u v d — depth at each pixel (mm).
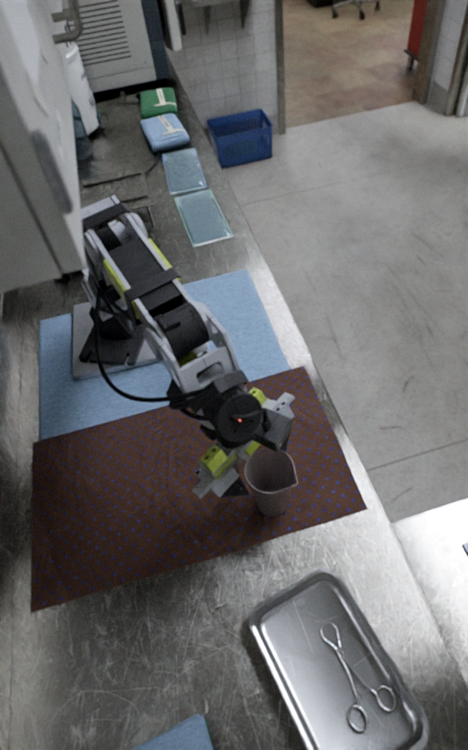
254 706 665
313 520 820
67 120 493
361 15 4819
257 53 3088
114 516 853
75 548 823
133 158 1640
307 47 4519
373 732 636
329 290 2465
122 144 1709
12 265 354
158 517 846
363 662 686
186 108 1848
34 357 1107
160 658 711
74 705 683
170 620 742
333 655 694
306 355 1045
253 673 690
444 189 2931
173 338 601
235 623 732
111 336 1081
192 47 2966
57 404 1017
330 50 4429
